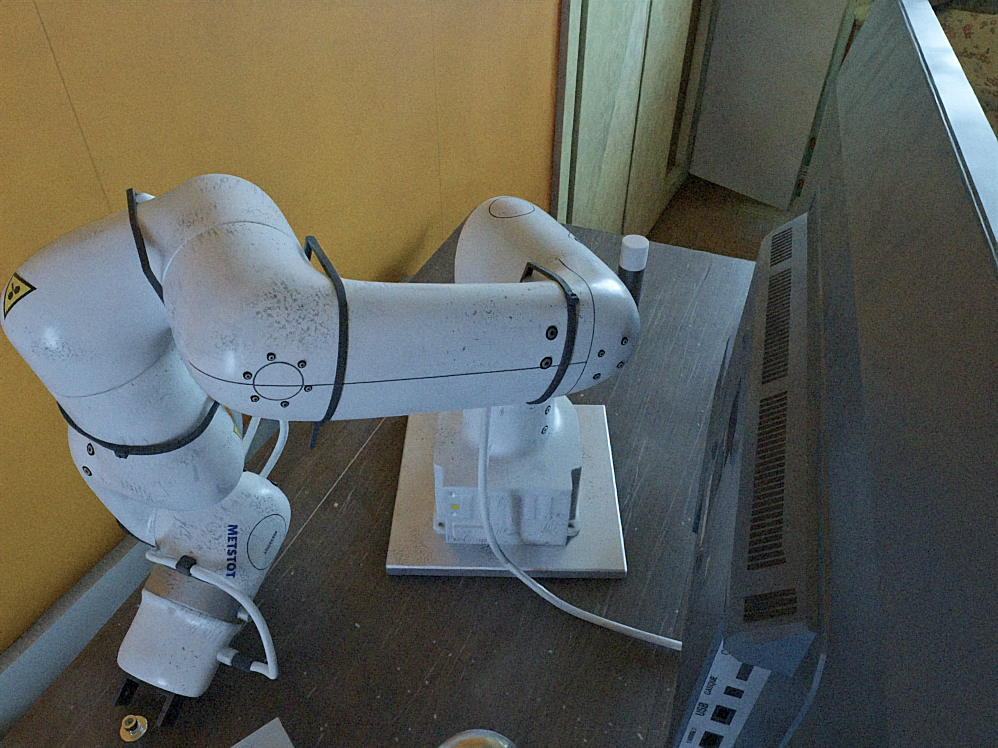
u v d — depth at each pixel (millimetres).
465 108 1108
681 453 736
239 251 358
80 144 568
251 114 721
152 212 399
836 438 294
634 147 1955
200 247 366
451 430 637
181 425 455
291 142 785
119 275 388
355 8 813
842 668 222
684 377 824
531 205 518
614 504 670
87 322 387
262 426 857
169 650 516
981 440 196
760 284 468
